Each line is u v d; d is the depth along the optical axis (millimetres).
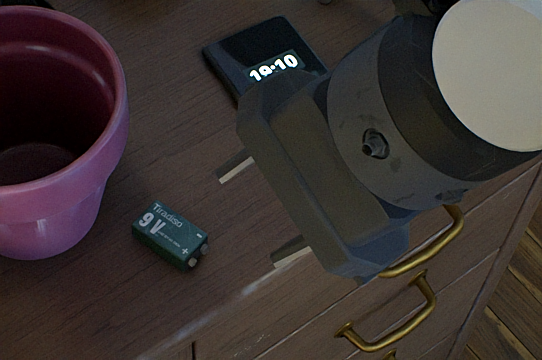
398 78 461
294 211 569
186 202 731
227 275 704
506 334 1653
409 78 455
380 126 475
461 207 919
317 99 526
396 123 467
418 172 479
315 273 800
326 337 946
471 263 1099
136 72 788
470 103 411
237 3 828
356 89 486
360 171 497
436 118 451
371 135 481
